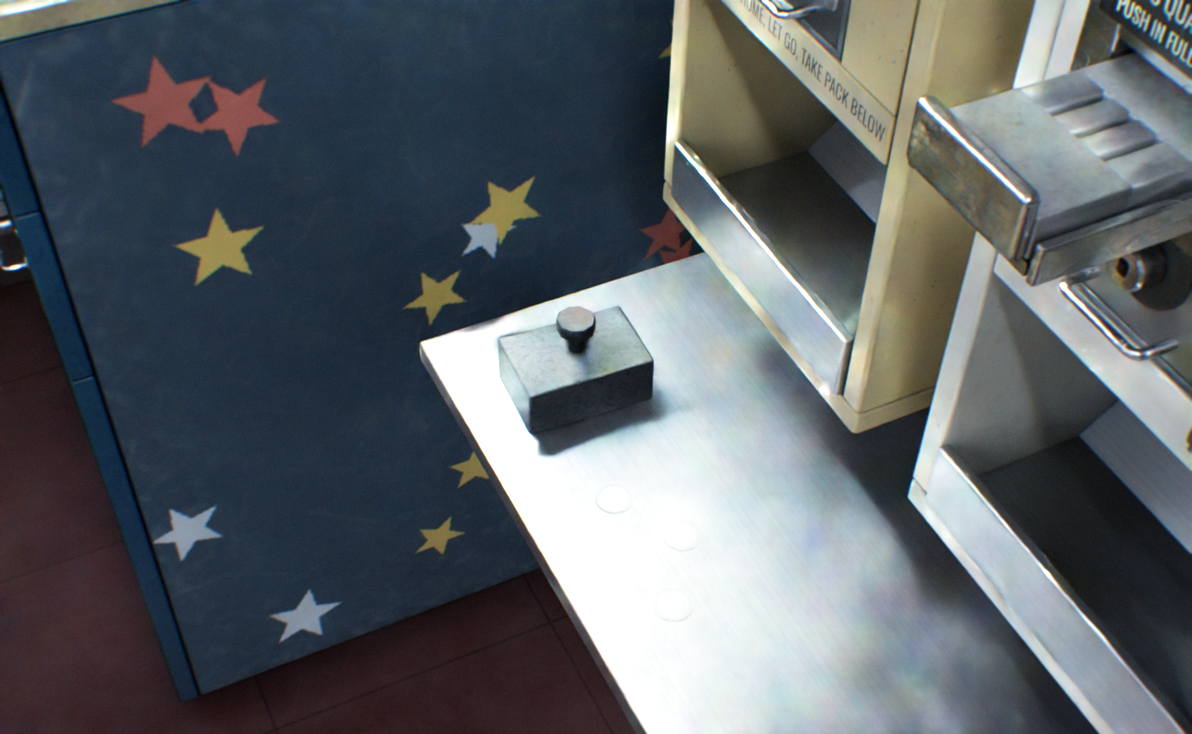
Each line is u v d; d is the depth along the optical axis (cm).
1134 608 77.4
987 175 49.7
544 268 132.9
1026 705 87.4
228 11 102.4
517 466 99.3
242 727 153.5
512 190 125.0
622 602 91.9
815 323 86.9
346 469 139.1
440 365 105.5
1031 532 80.7
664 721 86.3
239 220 114.6
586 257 134.3
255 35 104.5
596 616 91.2
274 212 115.5
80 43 99.1
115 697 155.7
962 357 75.0
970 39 69.4
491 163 122.0
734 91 96.4
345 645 160.5
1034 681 88.5
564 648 160.7
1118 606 77.4
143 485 128.8
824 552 94.8
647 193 132.3
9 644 159.9
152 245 112.5
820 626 91.0
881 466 99.8
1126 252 51.8
